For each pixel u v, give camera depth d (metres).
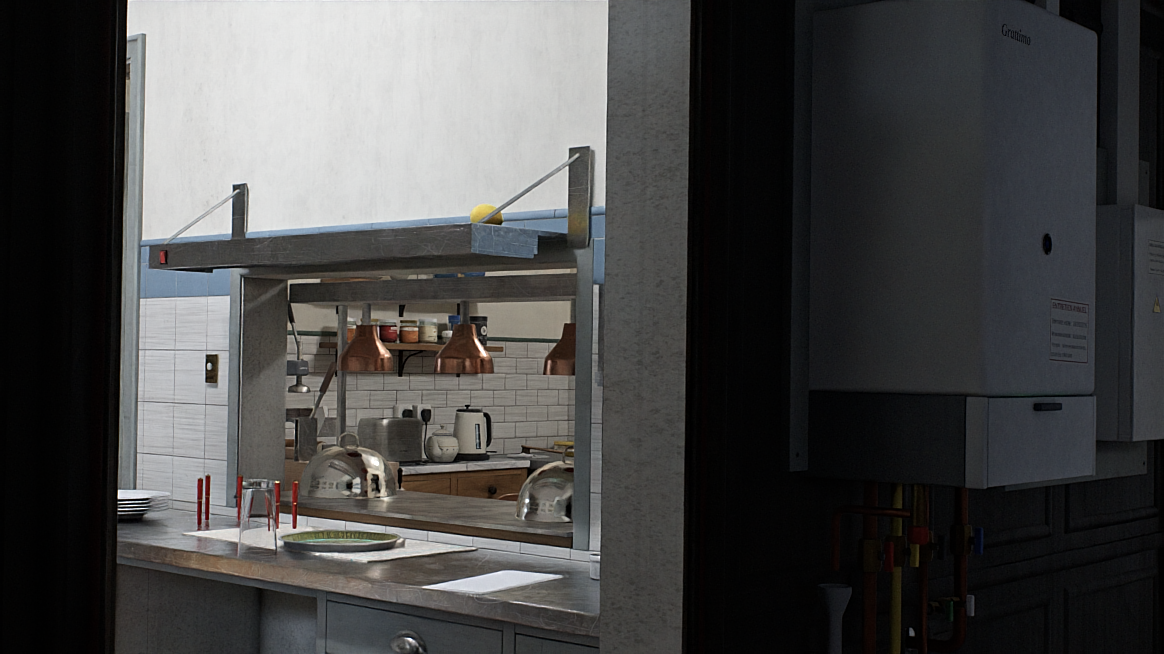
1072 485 3.122
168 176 4.335
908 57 2.224
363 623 3.017
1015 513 2.917
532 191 3.405
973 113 2.154
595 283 3.271
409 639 2.906
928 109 2.201
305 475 4.064
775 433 2.286
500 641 2.770
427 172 3.630
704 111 2.127
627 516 2.179
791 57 2.298
